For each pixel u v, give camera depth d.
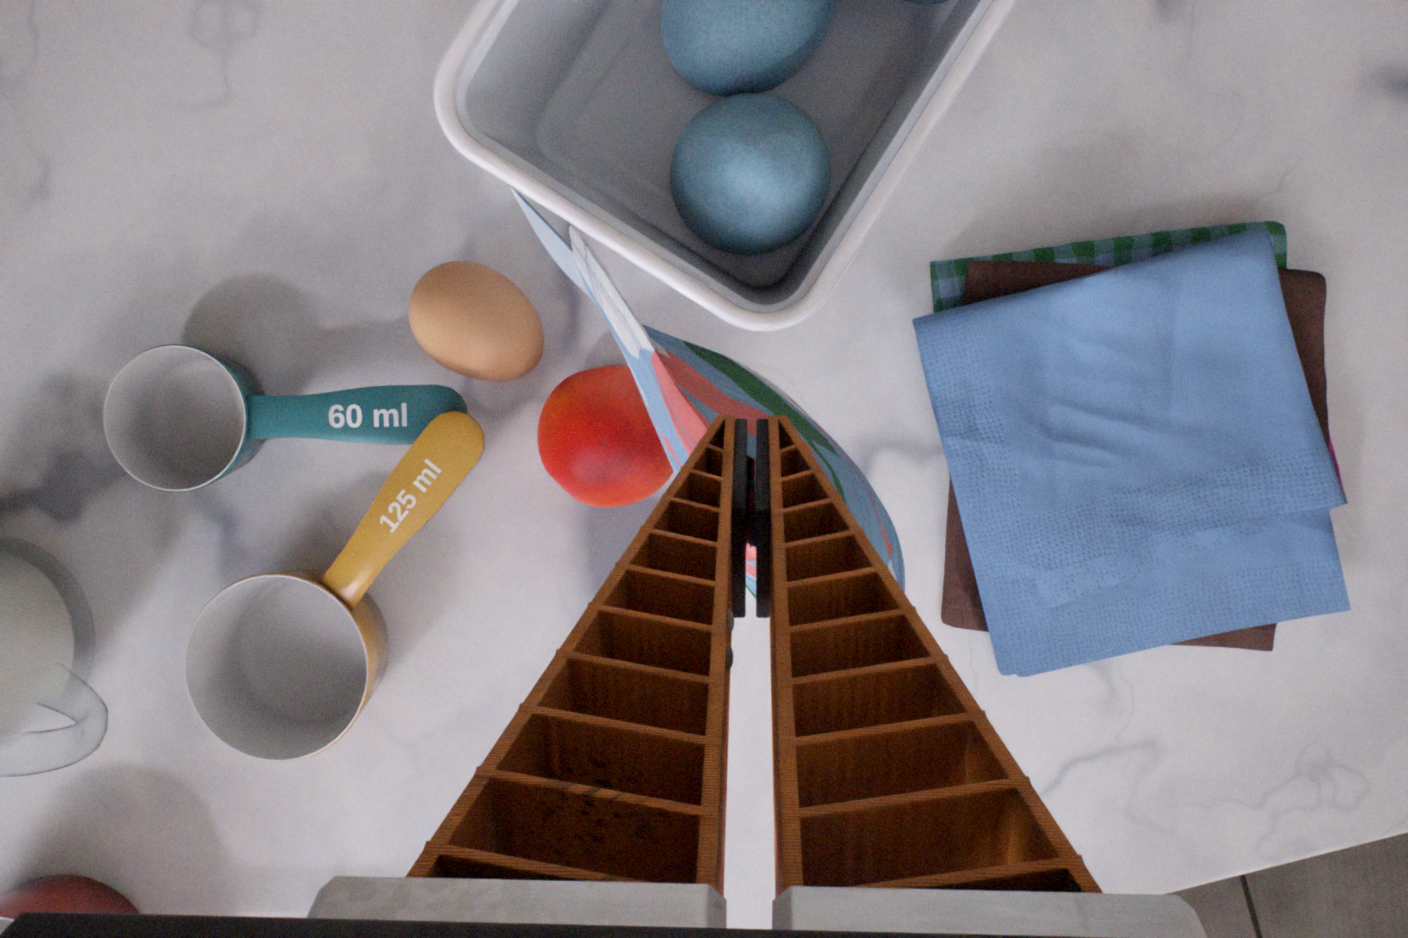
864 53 0.462
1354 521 0.460
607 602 0.135
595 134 0.468
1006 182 0.462
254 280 0.480
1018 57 0.460
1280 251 0.444
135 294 0.482
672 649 0.131
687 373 0.271
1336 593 0.441
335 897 0.087
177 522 0.485
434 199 0.475
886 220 0.465
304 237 0.478
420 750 0.483
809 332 0.469
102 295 0.483
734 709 0.476
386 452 0.479
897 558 0.345
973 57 0.382
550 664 0.122
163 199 0.480
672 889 0.087
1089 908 0.085
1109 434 0.447
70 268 0.483
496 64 0.410
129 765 0.490
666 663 0.132
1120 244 0.446
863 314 0.467
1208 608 0.455
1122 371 0.446
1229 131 0.457
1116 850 0.470
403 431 0.441
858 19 0.461
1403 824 0.464
